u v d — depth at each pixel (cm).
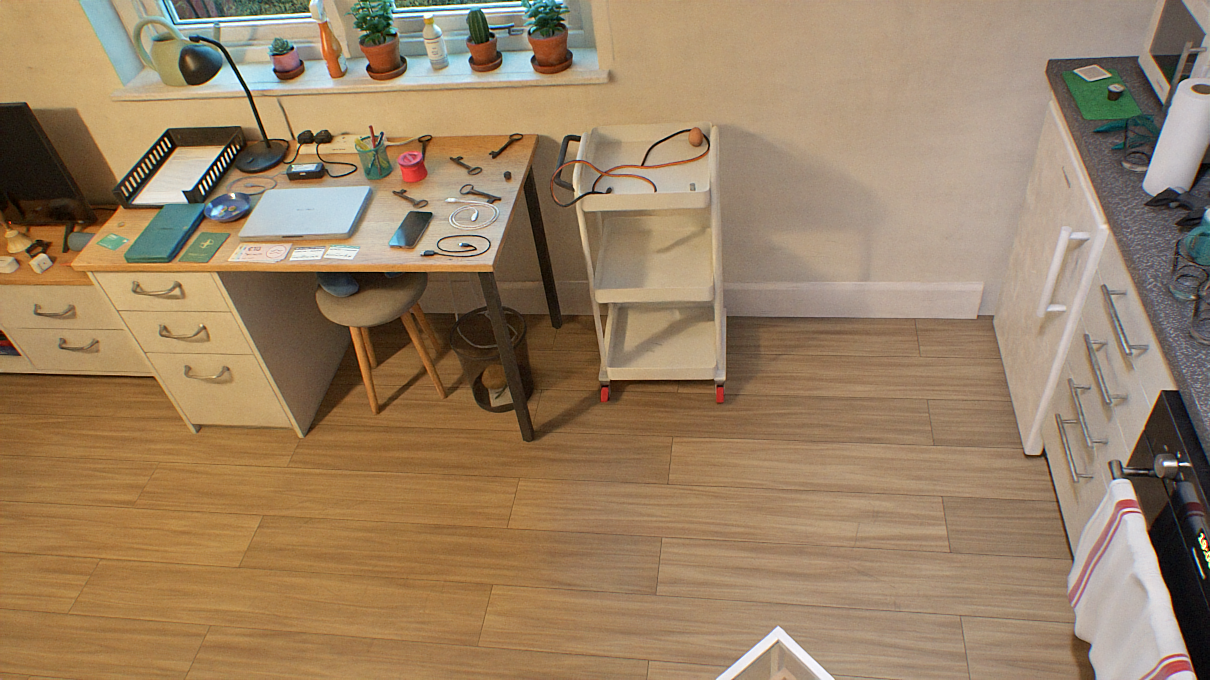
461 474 273.3
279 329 275.6
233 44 281.8
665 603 234.6
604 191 243.1
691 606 233.2
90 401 316.0
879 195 269.7
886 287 292.0
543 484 267.0
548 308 308.4
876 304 297.0
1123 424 185.9
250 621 245.1
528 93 262.1
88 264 245.6
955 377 278.3
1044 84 238.7
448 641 234.0
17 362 325.0
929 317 297.7
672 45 245.5
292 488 277.0
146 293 246.7
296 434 293.2
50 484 289.9
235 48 281.1
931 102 246.6
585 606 236.7
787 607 229.9
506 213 240.0
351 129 279.6
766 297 301.5
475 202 245.0
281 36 279.4
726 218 283.4
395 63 262.8
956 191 265.0
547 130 269.9
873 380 281.3
